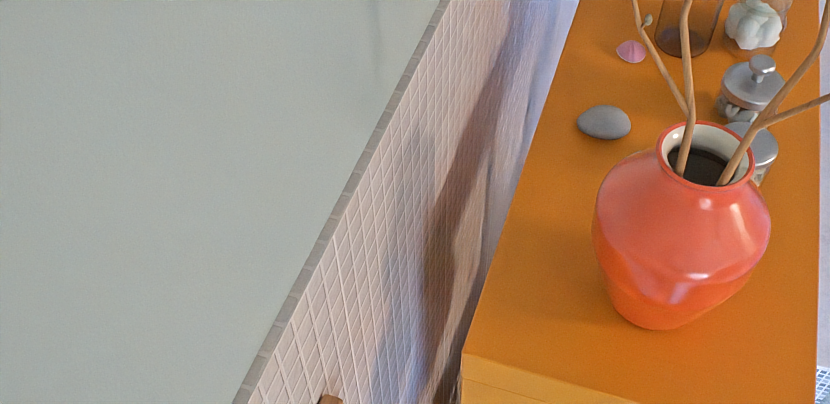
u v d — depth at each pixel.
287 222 0.429
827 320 2.083
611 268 0.596
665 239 0.553
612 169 0.613
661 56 0.882
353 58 0.469
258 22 0.342
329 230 0.488
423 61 0.599
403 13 0.547
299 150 0.421
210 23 0.304
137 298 0.300
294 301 0.454
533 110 1.480
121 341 0.296
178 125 0.299
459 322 1.171
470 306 1.257
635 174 0.579
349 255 0.530
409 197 0.661
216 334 0.376
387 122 0.548
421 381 0.956
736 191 0.547
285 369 0.460
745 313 0.668
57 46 0.225
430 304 0.888
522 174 0.772
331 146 0.468
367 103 0.516
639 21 0.443
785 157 0.783
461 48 0.721
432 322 0.931
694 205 0.544
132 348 0.305
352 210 0.512
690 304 0.579
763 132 0.721
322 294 0.493
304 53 0.398
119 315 0.291
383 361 0.717
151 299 0.310
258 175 0.379
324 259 0.480
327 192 0.481
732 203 0.547
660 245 0.555
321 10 0.406
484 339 0.653
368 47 0.491
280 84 0.378
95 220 0.263
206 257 0.347
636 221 0.565
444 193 0.810
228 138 0.340
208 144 0.325
